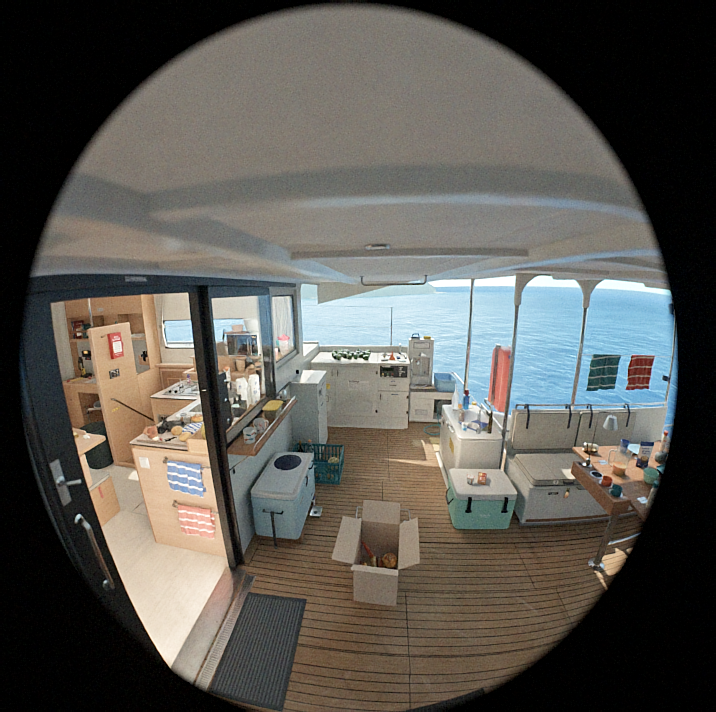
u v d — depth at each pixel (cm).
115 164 28.5
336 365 432.3
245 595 196.0
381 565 210.9
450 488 263.2
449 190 37.6
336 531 250.7
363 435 421.5
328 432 432.2
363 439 410.1
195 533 212.2
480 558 215.9
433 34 14.5
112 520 247.9
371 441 404.3
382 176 37.0
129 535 233.2
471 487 244.9
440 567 211.2
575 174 33.2
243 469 229.5
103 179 31.6
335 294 488.1
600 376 261.0
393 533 215.9
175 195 40.3
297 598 189.1
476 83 19.1
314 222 66.9
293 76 18.9
